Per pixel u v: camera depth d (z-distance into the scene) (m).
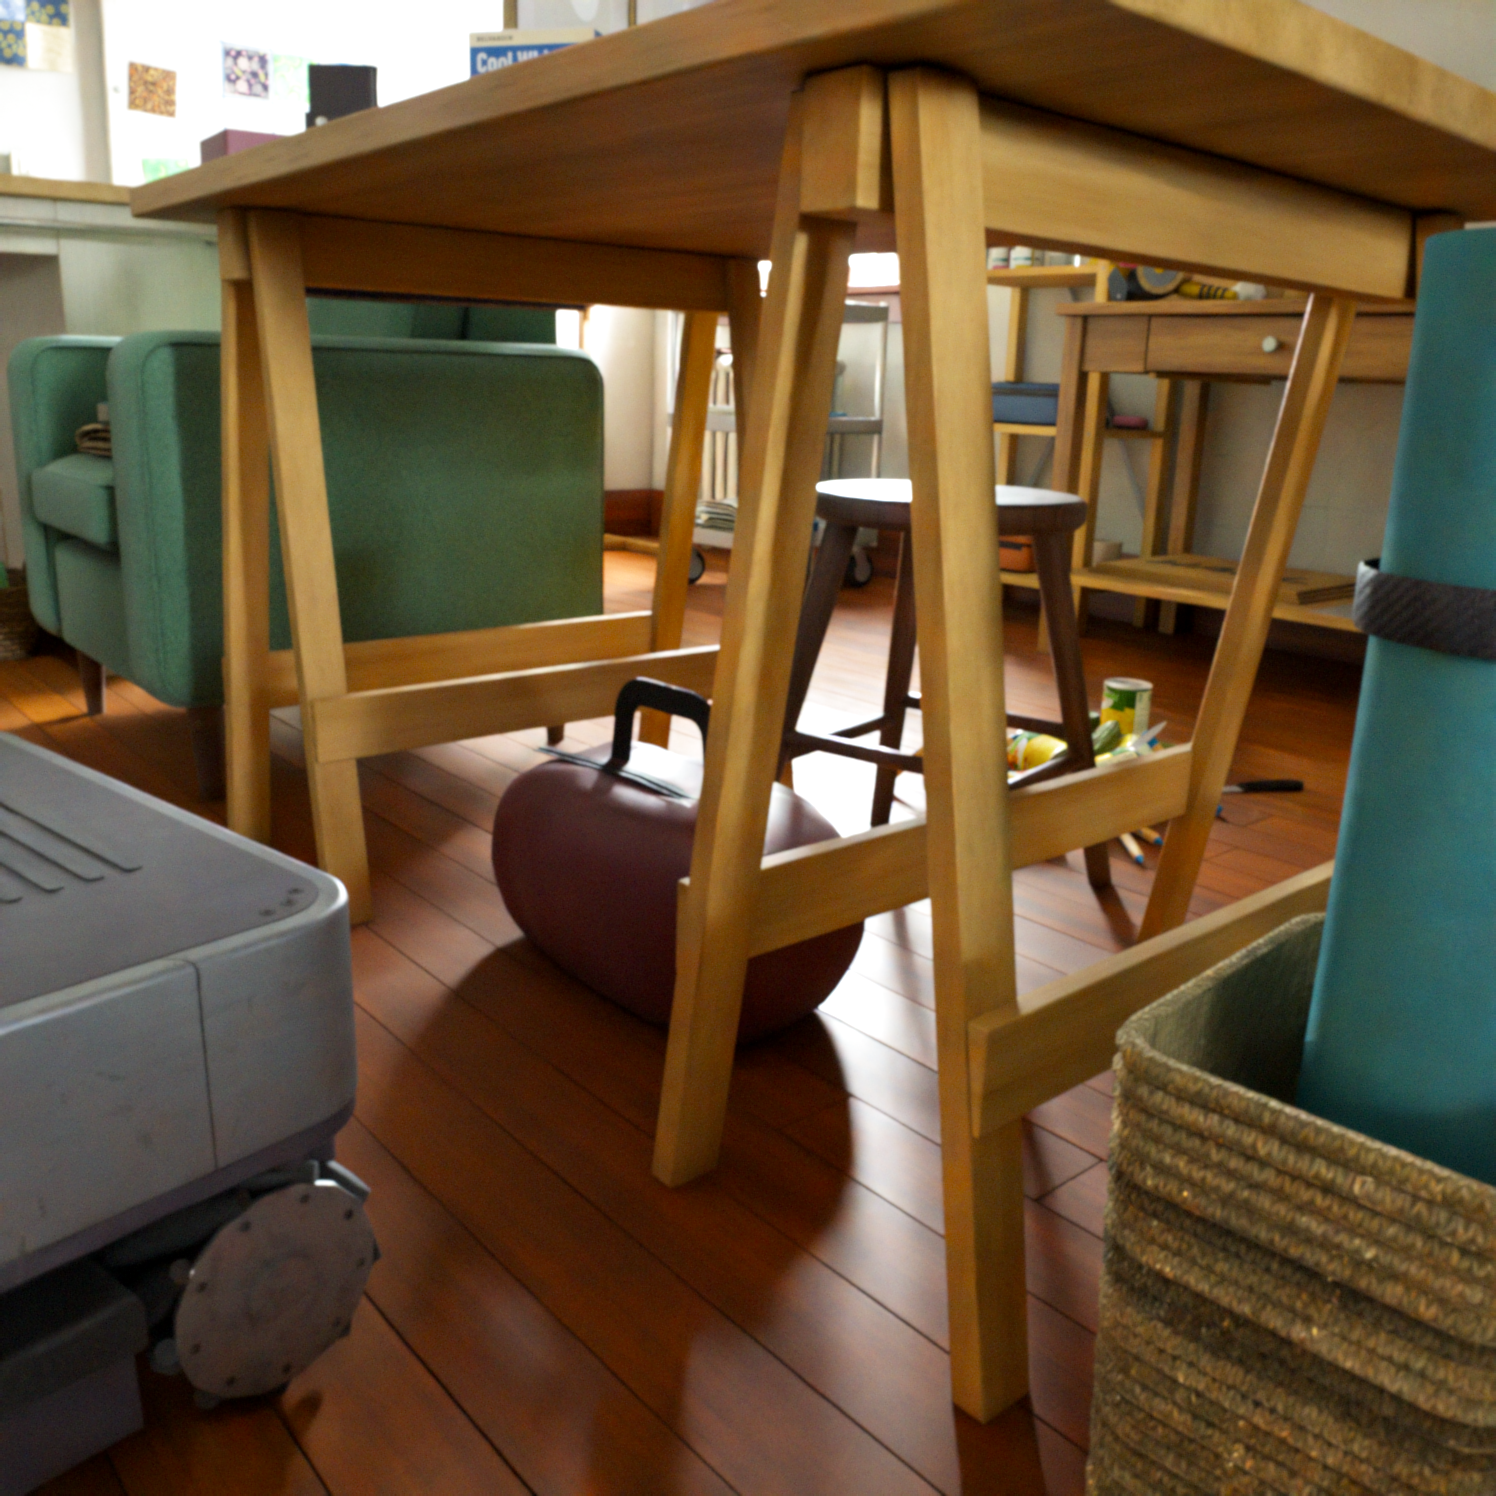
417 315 1.879
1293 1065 0.682
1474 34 2.550
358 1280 0.751
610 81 0.715
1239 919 0.841
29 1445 0.605
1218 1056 0.611
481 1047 1.124
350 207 1.249
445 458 1.789
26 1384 0.590
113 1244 0.689
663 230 1.378
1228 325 2.471
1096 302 2.653
